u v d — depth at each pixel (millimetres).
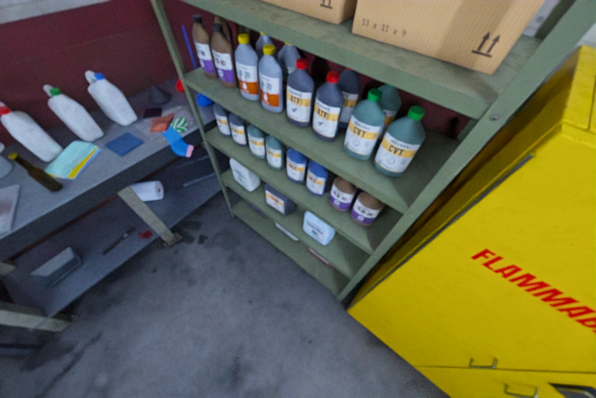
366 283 1621
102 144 1362
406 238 1230
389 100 733
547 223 469
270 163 1235
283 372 1506
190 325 1637
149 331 1607
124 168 1265
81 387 1424
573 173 394
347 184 962
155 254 1921
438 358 1209
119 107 1377
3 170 1223
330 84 715
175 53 1030
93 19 1313
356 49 531
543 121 465
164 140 1400
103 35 1381
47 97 1344
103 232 1777
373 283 1262
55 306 1475
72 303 1687
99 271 1610
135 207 1490
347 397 1448
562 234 464
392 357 1577
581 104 416
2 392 1396
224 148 1327
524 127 561
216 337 1602
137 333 1597
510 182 464
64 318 1572
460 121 861
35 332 1576
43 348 1528
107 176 1228
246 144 1327
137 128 1455
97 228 1794
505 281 626
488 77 480
